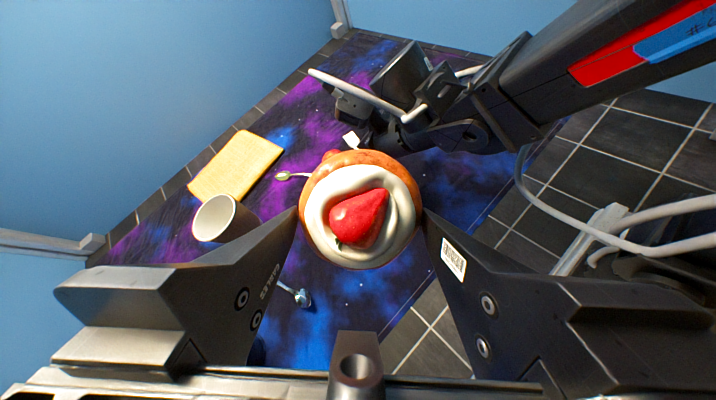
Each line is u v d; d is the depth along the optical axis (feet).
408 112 0.725
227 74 2.186
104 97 1.719
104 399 0.174
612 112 1.290
